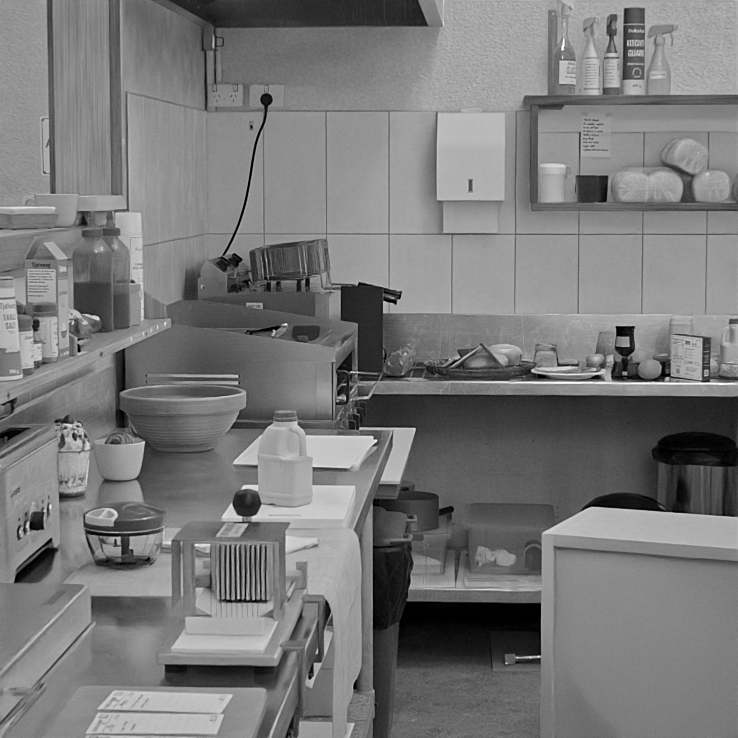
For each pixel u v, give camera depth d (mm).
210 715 2039
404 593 4805
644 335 6171
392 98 6191
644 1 6104
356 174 6218
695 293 6181
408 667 5713
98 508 2865
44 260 3362
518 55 6149
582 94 5996
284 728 2132
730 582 3744
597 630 3869
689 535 3853
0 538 2675
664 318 6161
